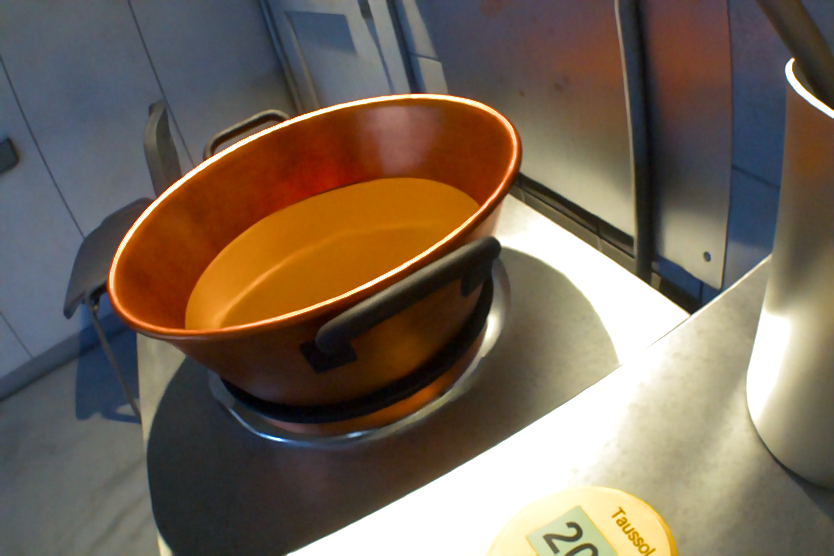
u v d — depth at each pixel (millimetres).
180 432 494
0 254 1651
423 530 218
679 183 433
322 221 597
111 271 443
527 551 172
